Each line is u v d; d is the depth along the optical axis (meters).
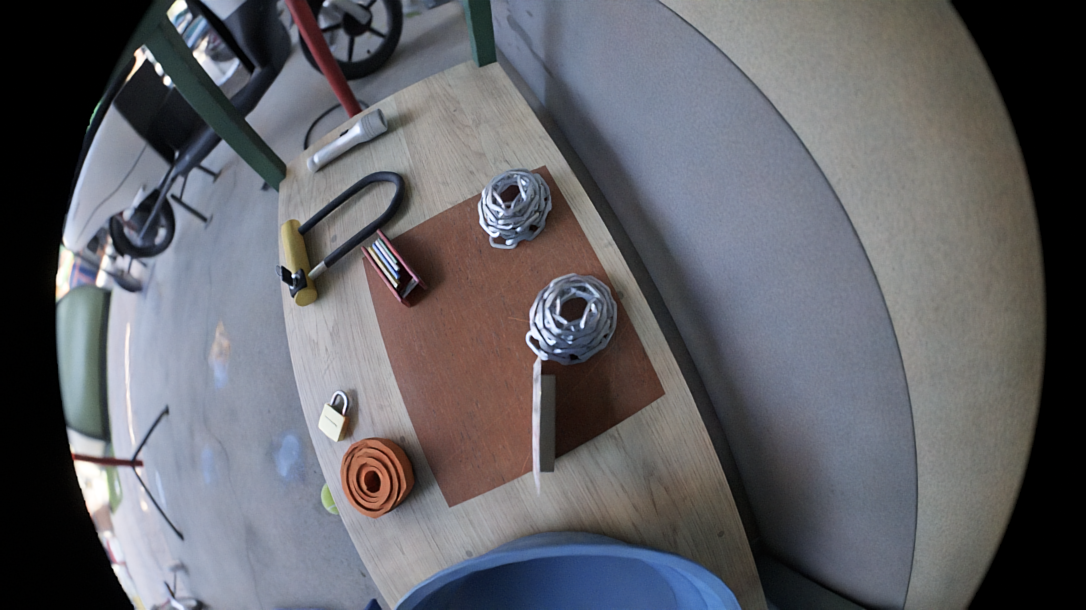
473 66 0.478
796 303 0.271
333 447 0.329
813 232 0.216
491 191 0.365
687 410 0.354
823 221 0.200
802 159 0.194
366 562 0.295
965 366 0.071
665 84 0.309
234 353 0.535
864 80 0.096
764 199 0.262
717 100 0.252
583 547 0.200
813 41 0.118
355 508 0.288
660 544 0.316
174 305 0.552
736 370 0.432
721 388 0.495
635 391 0.358
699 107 0.282
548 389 0.294
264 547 0.425
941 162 0.062
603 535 0.307
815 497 0.297
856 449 0.215
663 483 0.334
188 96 0.136
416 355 0.360
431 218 0.400
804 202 0.213
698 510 0.325
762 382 0.376
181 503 0.388
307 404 0.339
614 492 0.332
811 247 0.226
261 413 0.509
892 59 0.061
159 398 0.465
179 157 0.348
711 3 0.180
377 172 0.402
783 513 0.385
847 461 0.230
